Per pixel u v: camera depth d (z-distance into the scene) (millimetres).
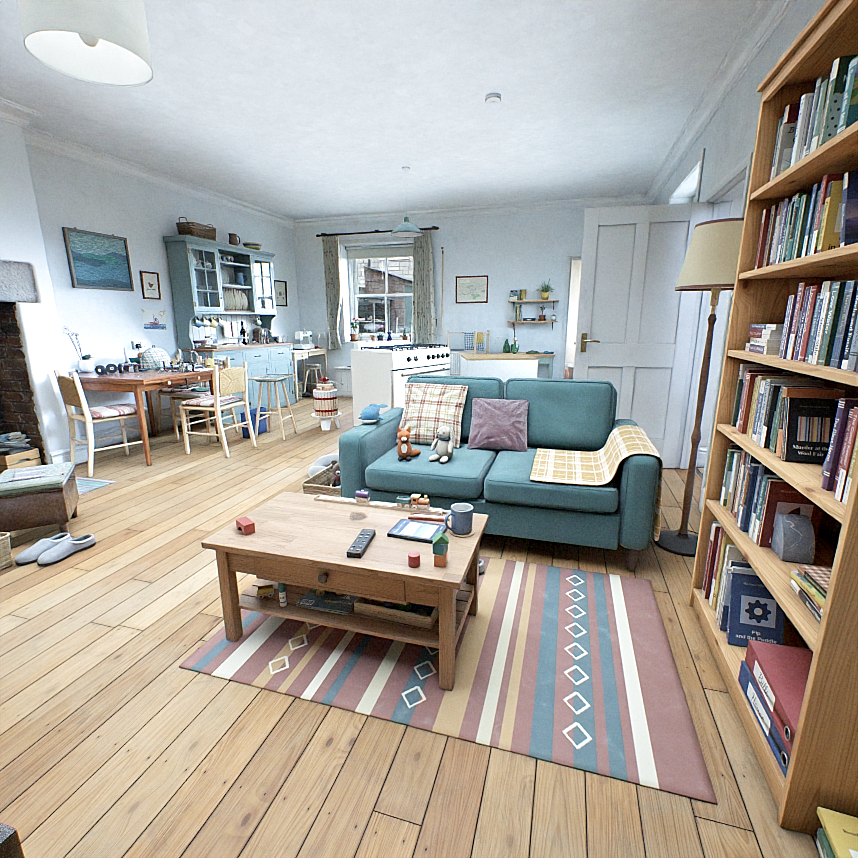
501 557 2399
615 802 1183
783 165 1484
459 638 1787
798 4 2073
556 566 2309
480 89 3134
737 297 1680
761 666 1319
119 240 4558
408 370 4581
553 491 2212
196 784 1235
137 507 3066
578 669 1626
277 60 2770
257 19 2390
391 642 1767
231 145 4116
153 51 2670
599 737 1362
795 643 1623
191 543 2567
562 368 6659
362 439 2514
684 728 1390
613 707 1467
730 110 2943
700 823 1133
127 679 1598
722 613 1680
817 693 1027
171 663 1671
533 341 6701
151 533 2691
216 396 4037
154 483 3515
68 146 4018
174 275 5131
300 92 3162
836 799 1068
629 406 3747
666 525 2757
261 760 1301
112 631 1845
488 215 6478
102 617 1932
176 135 3886
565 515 2247
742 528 1577
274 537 1689
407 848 1083
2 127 3316
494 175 5023
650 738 1358
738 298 1679
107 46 1828
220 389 4062
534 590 2099
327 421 5167
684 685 1558
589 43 2616
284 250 7191
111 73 1850
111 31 1562
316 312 7580
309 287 7515
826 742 1045
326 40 2574
